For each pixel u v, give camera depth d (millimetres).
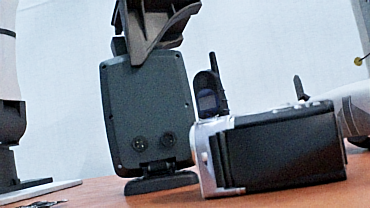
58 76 779
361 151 372
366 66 678
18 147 783
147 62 392
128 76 388
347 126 373
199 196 293
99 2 774
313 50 698
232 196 267
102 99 393
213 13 733
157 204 288
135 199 334
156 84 391
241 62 718
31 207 336
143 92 388
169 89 392
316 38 698
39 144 775
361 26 684
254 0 723
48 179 603
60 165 764
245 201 240
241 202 239
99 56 765
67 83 774
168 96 391
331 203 187
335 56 690
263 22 717
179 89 393
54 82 779
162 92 390
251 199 243
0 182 510
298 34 704
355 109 362
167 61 395
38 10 800
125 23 385
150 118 386
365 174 244
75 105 767
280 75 705
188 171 396
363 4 681
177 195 318
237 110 713
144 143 385
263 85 709
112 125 381
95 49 768
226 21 728
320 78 692
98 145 752
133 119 383
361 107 356
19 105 554
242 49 720
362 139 363
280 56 707
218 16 731
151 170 389
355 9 688
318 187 236
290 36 707
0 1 530
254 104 709
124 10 385
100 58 764
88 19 776
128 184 370
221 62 724
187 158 386
